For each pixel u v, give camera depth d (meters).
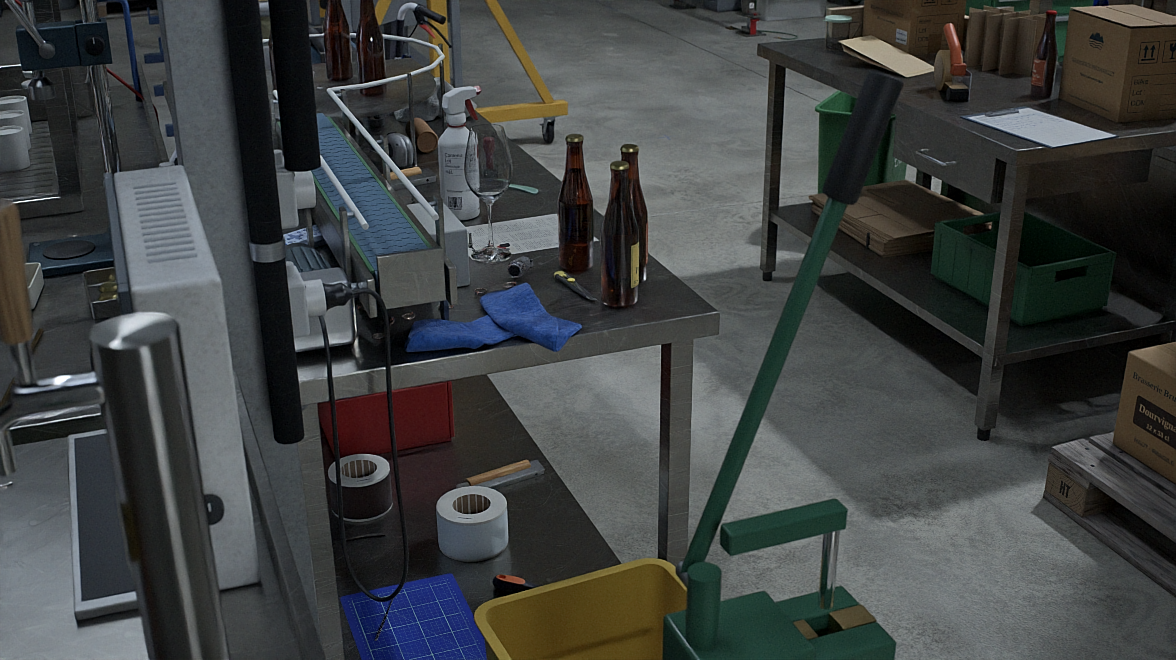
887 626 2.672
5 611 1.249
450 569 2.528
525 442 2.991
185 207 1.337
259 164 1.506
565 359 1.966
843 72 3.748
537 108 5.844
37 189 2.518
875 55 3.788
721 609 1.333
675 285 2.135
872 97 1.149
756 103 6.618
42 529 1.384
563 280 2.140
